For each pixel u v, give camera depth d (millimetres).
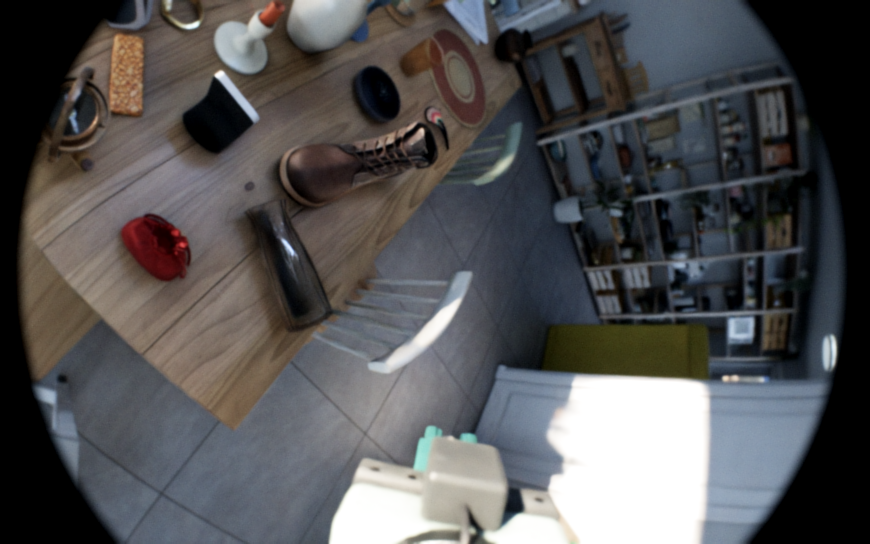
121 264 430
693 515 1375
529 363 3034
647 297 4845
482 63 1249
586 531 1564
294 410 1384
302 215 652
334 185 635
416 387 1934
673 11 2717
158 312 461
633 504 1544
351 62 771
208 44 531
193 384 487
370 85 760
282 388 1355
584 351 3068
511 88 1421
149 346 449
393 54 882
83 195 398
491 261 2676
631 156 3434
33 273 523
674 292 4284
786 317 3510
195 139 497
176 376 471
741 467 1417
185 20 501
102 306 409
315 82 694
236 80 568
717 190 3529
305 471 1389
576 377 2241
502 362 2676
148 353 446
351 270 728
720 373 4412
